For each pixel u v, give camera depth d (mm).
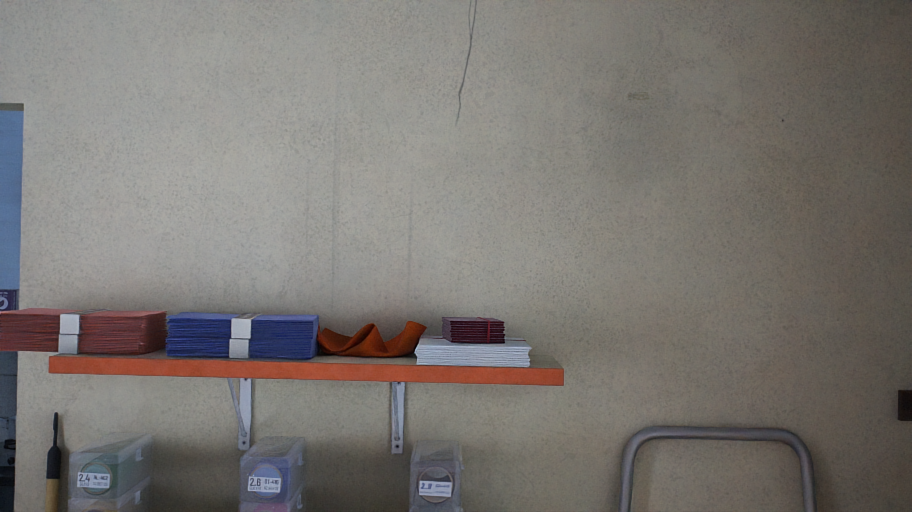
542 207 2524
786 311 2524
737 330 2524
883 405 2524
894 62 2523
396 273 2525
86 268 2526
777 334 2524
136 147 2525
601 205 2524
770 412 2524
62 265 2526
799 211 2523
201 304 2525
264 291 2525
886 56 2523
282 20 2525
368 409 2525
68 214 2526
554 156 2524
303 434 2525
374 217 2525
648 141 2524
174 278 2525
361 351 2375
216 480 2526
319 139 2525
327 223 2525
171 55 2525
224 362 2240
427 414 2525
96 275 2526
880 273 2523
